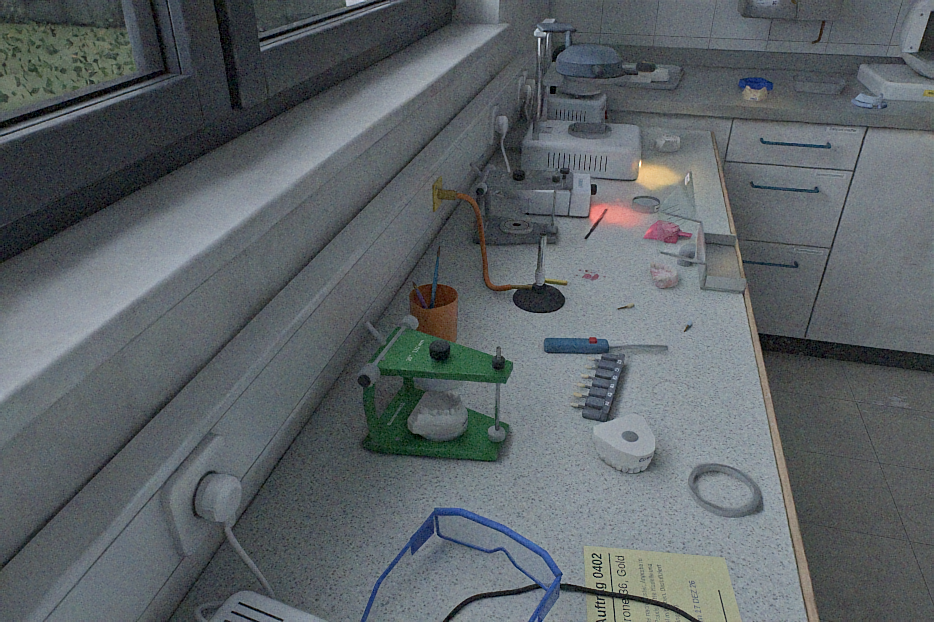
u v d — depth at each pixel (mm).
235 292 708
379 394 965
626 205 1580
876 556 1733
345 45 1131
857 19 2382
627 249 1377
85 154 624
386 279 1007
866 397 2296
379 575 704
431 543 739
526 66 1961
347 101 1069
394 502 790
